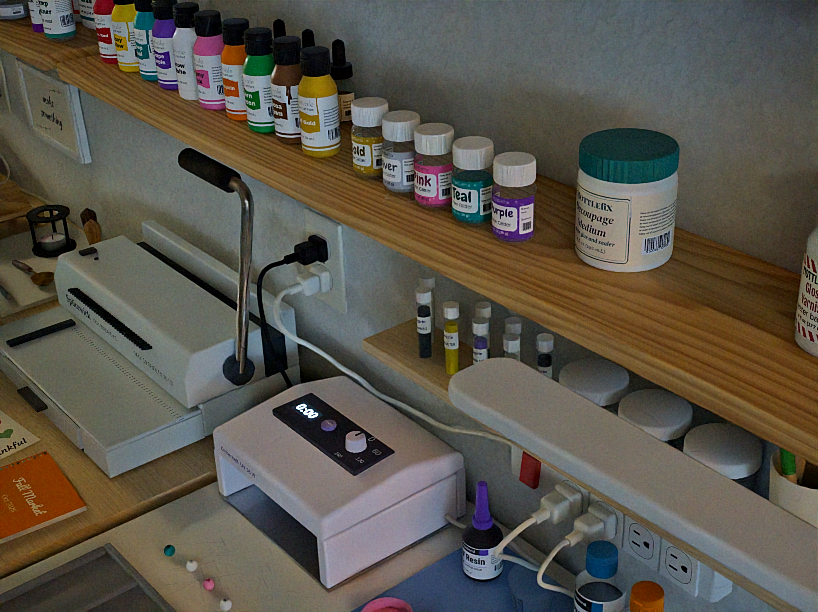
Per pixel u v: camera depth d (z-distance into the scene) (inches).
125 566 47.17
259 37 44.39
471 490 51.52
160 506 52.32
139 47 51.87
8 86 81.61
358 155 41.06
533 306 33.31
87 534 50.38
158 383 56.18
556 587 42.16
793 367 29.50
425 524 48.28
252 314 58.07
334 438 48.28
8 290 69.49
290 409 50.31
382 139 40.75
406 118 39.09
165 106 49.32
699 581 39.84
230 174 52.10
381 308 52.60
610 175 33.07
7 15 62.41
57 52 57.09
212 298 58.00
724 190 35.27
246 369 54.46
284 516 50.10
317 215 54.02
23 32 60.57
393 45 45.79
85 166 75.13
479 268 34.98
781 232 34.13
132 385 56.69
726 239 35.81
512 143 42.12
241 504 50.93
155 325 55.79
